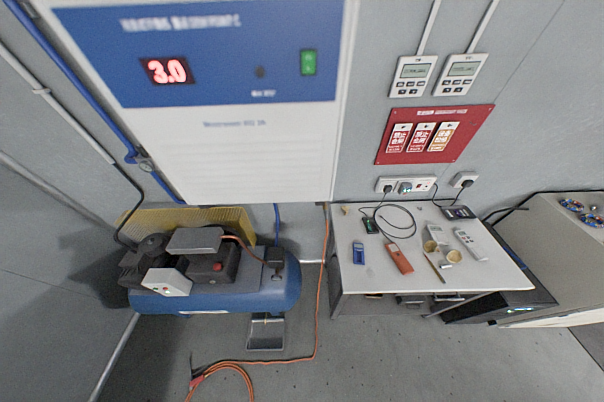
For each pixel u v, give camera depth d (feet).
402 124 2.378
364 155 2.834
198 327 4.607
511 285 2.468
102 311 4.035
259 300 3.581
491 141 2.681
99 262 4.005
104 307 4.077
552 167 3.059
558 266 3.169
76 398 3.543
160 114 1.136
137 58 0.920
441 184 3.321
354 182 3.257
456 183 3.157
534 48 1.885
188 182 1.549
